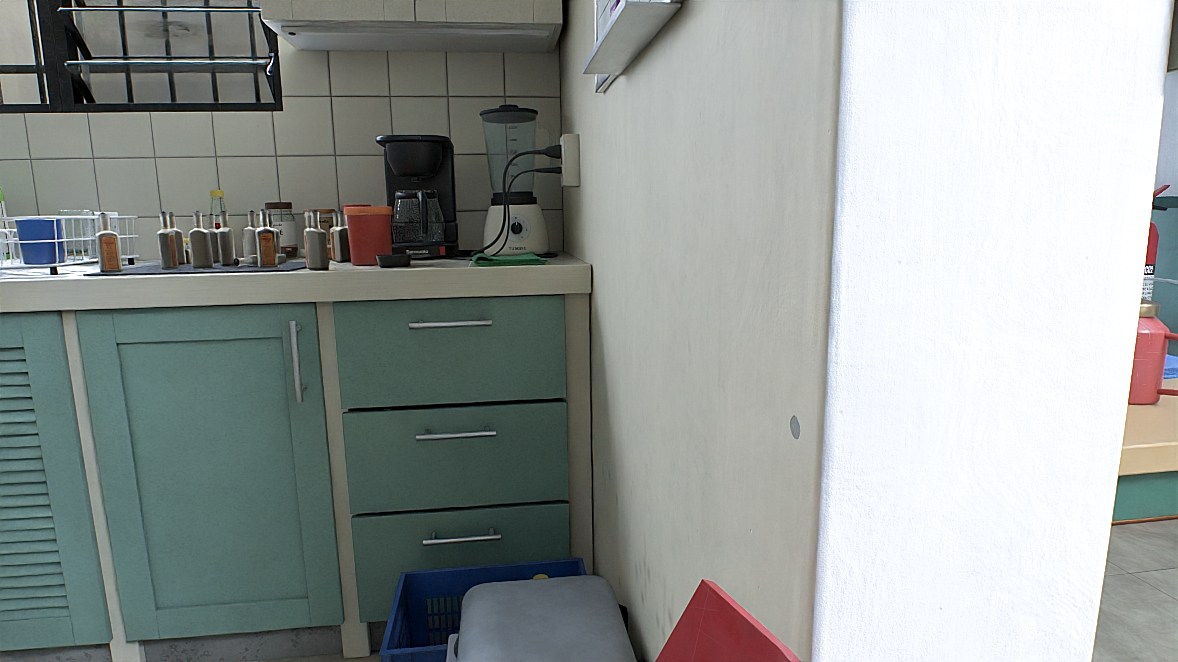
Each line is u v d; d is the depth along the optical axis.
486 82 1.867
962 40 0.389
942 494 0.440
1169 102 2.157
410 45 1.762
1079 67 0.402
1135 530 2.049
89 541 1.380
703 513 0.682
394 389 1.411
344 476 1.447
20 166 1.746
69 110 1.783
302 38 1.668
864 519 0.435
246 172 1.824
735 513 0.586
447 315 1.399
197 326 1.336
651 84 0.833
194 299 1.308
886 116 0.391
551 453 1.481
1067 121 0.407
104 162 1.772
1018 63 0.396
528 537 1.508
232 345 1.359
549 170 1.561
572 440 1.502
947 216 0.407
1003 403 0.434
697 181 0.661
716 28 0.587
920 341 0.419
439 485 1.460
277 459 1.411
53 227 1.396
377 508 1.450
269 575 1.452
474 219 1.927
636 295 0.975
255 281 1.317
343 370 1.390
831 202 0.399
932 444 0.432
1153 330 0.668
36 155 1.747
